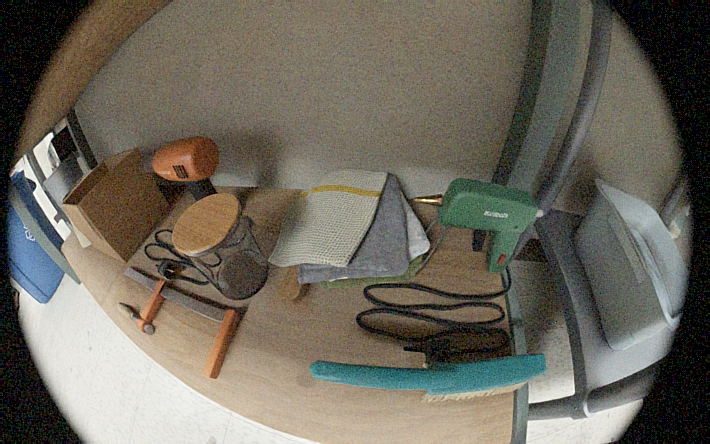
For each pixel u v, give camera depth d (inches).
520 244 17.27
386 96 13.74
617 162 9.83
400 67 11.99
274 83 14.09
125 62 11.11
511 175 12.20
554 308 17.18
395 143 16.35
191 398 12.95
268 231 16.10
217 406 12.96
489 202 8.60
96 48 4.87
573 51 4.96
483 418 6.64
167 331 10.14
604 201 8.05
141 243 15.64
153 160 12.37
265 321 11.23
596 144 10.15
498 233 9.99
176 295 11.55
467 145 14.96
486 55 9.70
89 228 10.10
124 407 9.39
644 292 3.70
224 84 14.29
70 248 15.18
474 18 8.08
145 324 9.64
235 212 9.66
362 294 12.34
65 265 16.28
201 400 13.05
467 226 9.90
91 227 9.78
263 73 13.51
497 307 10.65
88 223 9.44
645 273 3.79
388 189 15.78
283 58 12.54
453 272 12.92
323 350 10.12
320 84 13.84
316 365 7.21
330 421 7.52
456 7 7.91
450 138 14.94
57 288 17.27
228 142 18.77
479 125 13.52
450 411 7.32
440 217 10.22
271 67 13.12
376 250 12.12
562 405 5.84
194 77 13.69
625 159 9.05
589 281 9.24
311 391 8.60
